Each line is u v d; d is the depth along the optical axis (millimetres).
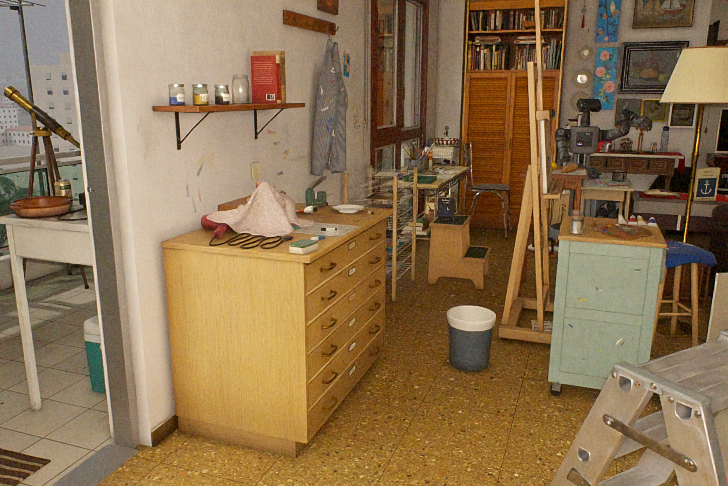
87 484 2155
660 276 2515
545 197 3175
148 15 2169
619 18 5809
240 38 2739
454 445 2404
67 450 2366
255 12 2840
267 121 3030
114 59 2051
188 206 2483
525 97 5854
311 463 2286
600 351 2646
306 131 3456
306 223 2573
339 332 2505
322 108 3459
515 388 2870
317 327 2285
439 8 6024
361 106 4245
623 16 5794
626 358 2615
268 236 2360
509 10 6110
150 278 2299
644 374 1283
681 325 3565
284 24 3110
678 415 1215
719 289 2136
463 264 4318
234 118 2748
